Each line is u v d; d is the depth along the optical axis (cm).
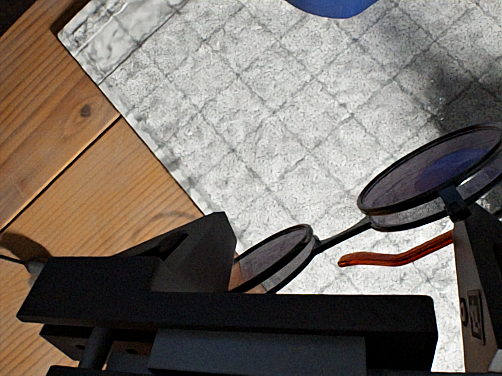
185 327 7.8
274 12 31.2
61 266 9.6
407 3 29.5
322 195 29.5
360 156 29.2
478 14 28.5
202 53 31.9
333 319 7.1
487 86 28.1
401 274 28.1
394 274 28.2
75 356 10.3
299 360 7.0
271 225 29.9
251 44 31.3
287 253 12.9
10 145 34.7
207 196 30.9
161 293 8.4
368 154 29.1
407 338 6.8
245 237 30.2
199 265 11.2
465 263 11.0
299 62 30.5
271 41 31.0
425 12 29.2
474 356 10.3
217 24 31.9
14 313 33.4
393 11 29.6
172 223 31.7
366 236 28.7
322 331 7.1
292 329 7.2
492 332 8.7
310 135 29.9
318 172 29.6
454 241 12.3
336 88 29.9
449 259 27.7
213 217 13.0
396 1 29.6
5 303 33.7
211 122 31.3
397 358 7.5
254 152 30.6
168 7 32.7
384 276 28.3
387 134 29.0
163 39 32.6
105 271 9.1
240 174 30.6
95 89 33.7
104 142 33.2
